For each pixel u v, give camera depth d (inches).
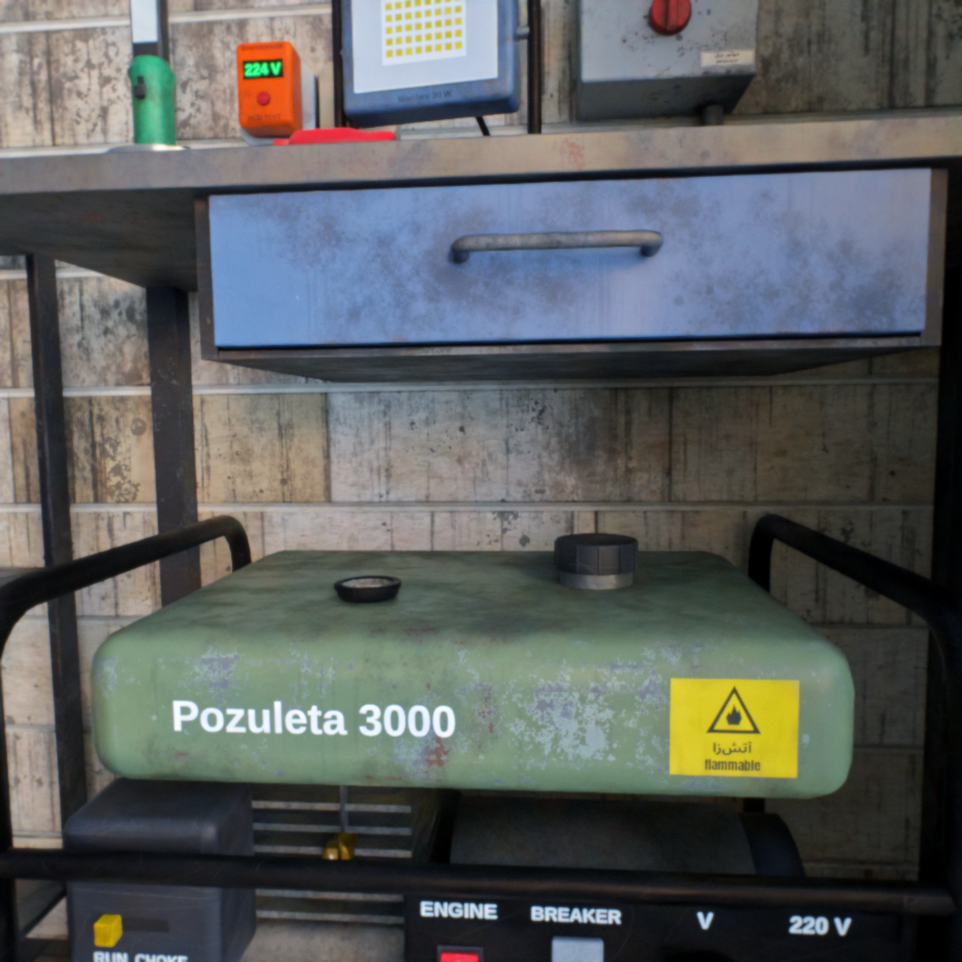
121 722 19.70
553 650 19.00
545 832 25.20
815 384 34.15
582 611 21.62
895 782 35.43
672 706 18.43
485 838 25.12
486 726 18.89
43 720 38.77
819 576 34.88
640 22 29.53
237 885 18.29
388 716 19.05
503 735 18.87
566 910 18.08
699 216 19.13
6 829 19.04
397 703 19.03
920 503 34.22
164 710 19.57
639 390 34.82
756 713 18.27
